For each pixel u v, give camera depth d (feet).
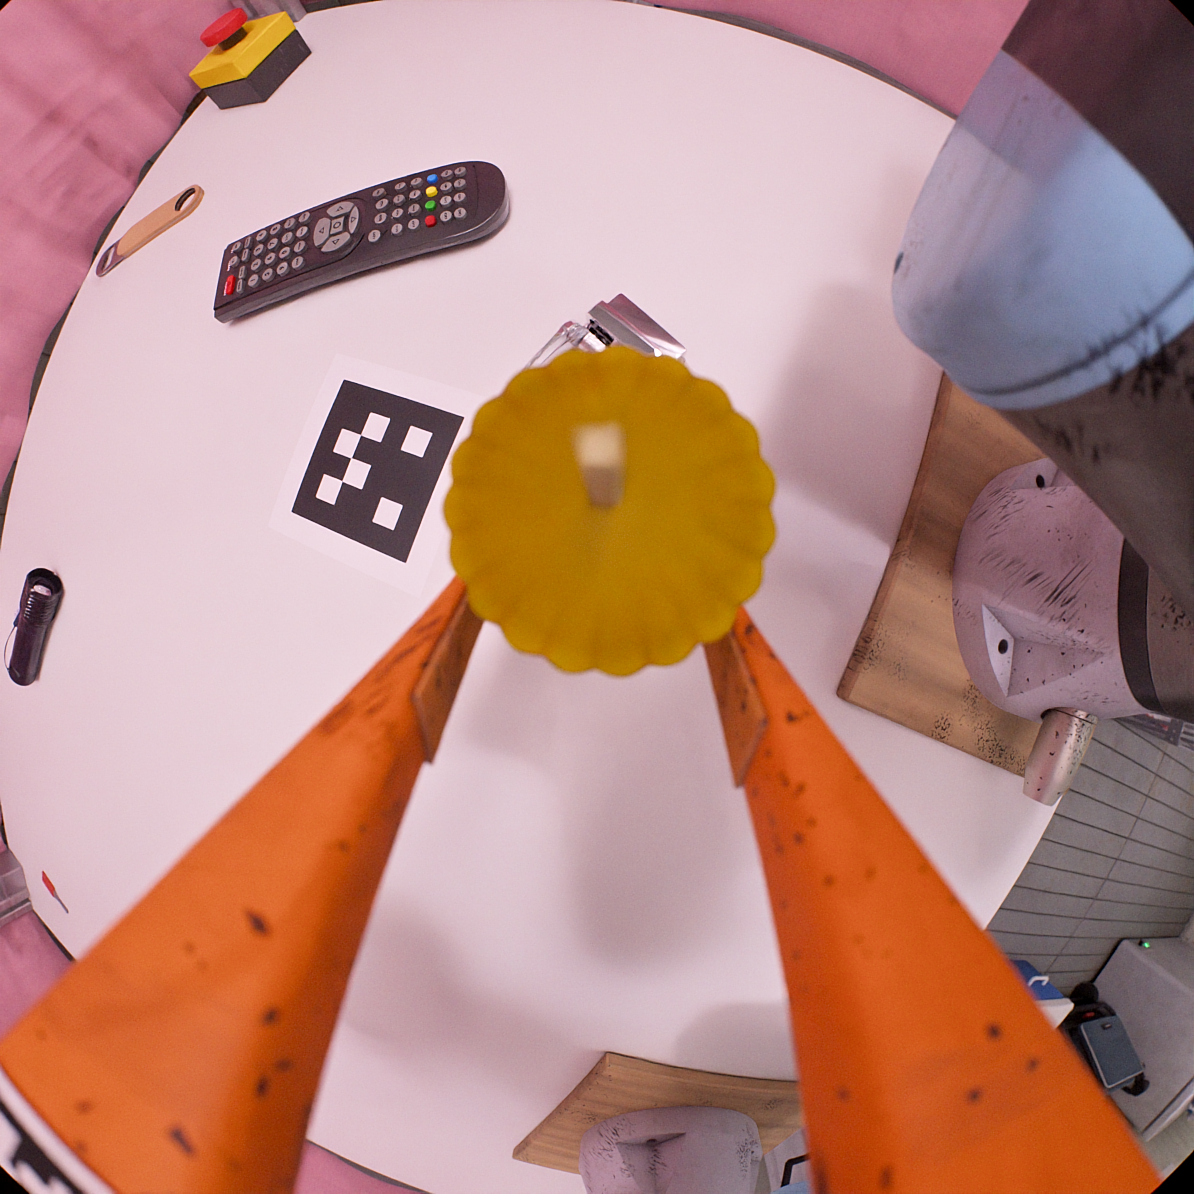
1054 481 0.519
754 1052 0.689
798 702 0.200
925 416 0.642
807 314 0.650
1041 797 0.455
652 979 0.695
